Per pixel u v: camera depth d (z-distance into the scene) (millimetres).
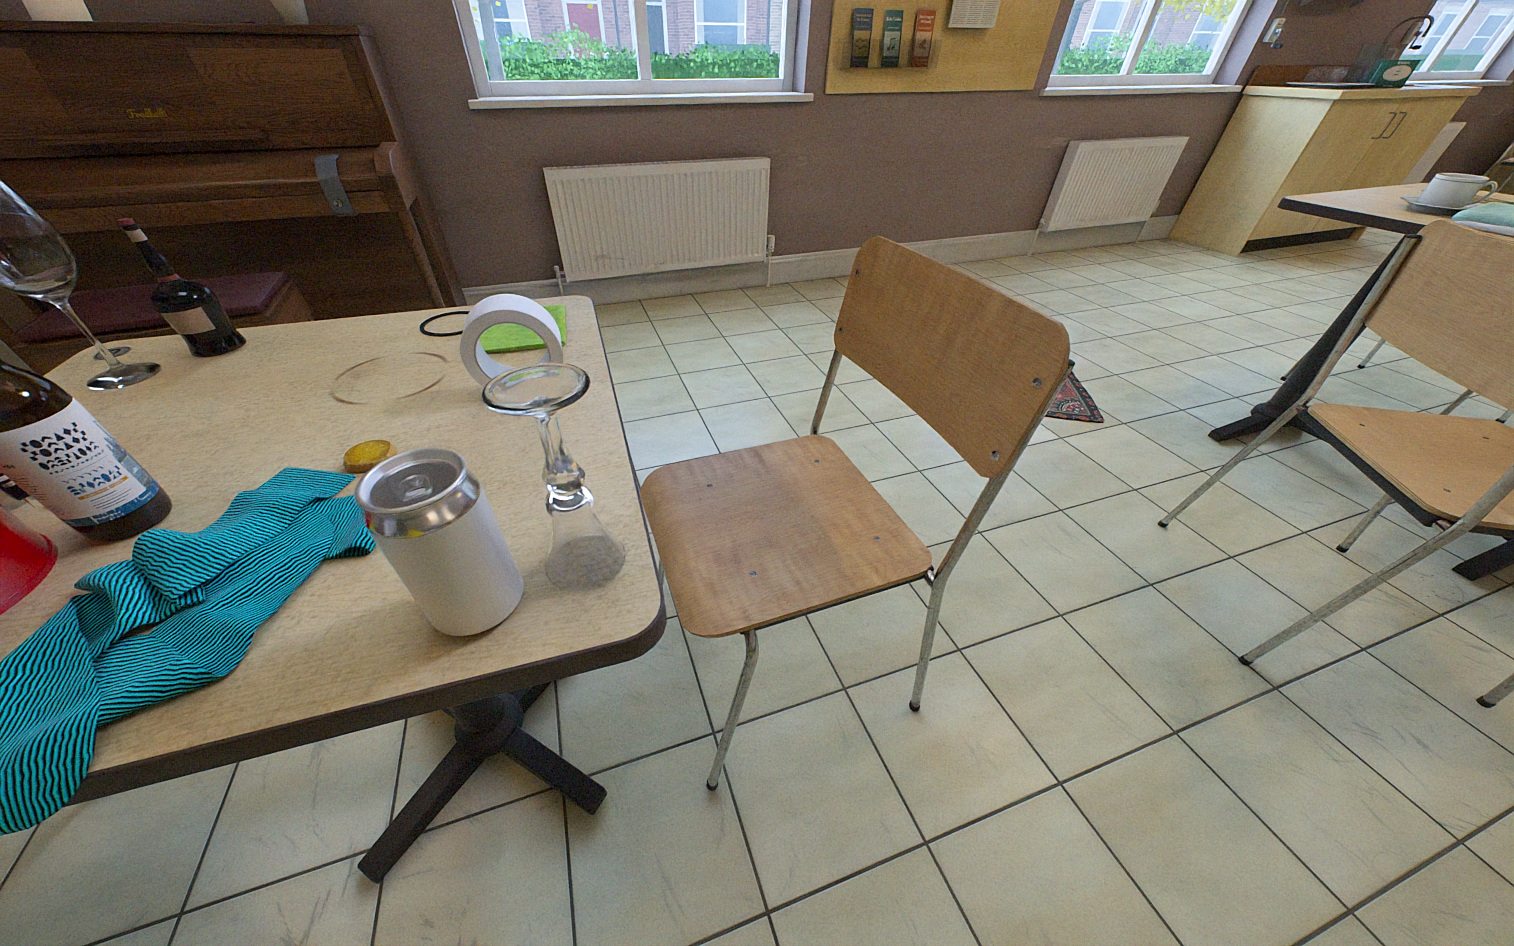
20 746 289
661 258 2658
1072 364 550
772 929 798
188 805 927
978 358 660
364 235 2034
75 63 1534
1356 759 992
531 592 387
